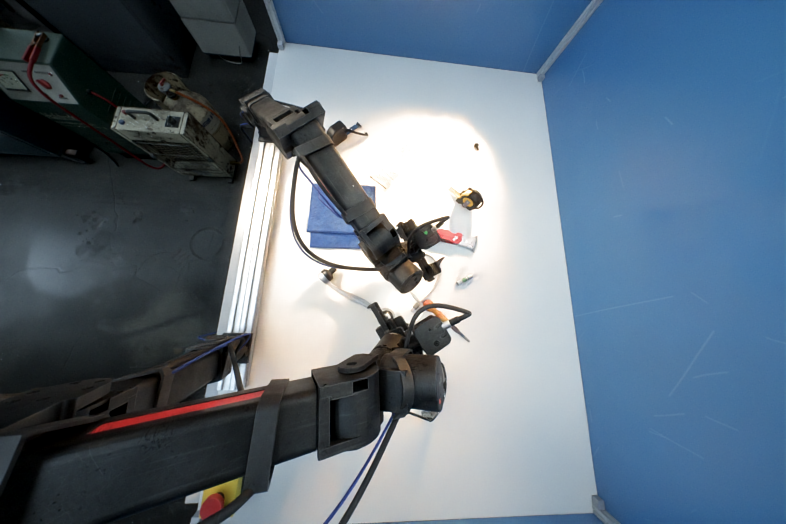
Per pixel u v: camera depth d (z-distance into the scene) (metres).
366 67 0.780
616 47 0.580
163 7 1.378
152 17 1.313
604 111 0.602
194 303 1.285
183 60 1.539
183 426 0.159
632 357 0.509
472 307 0.638
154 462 0.149
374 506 0.520
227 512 0.150
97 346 1.198
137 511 0.142
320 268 0.622
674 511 0.429
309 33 0.743
